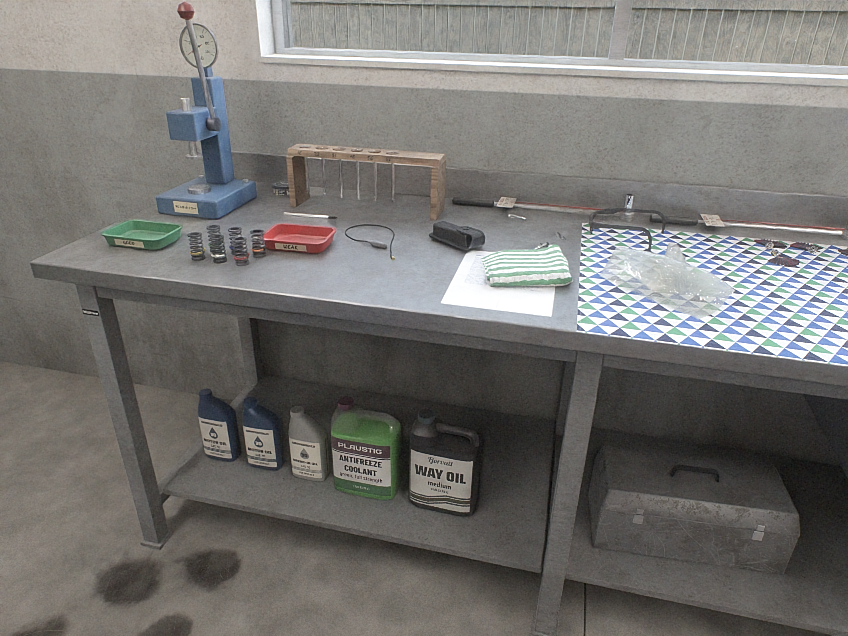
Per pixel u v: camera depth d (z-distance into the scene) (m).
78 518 1.857
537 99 1.645
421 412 1.603
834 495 1.753
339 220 1.605
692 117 1.573
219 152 1.672
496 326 1.114
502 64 1.649
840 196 1.553
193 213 1.602
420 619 1.570
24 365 2.623
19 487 1.971
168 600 1.609
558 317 1.126
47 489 1.965
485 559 1.546
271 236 1.444
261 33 1.763
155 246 1.385
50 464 2.070
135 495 1.684
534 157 1.715
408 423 2.024
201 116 1.550
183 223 1.566
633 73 1.556
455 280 1.268
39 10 1.884
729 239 1.516
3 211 2.275
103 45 1.883
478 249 1.431
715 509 1.457
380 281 1.259
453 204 1.748
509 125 1.693
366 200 1.771
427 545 1.575
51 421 2.280
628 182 1.656
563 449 1.265
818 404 1.620
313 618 1.568
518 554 1.549
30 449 2.137
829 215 1.571
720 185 1.629
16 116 2.076
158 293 1.274
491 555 1.545
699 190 1.621
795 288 1.256
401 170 1.798
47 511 1.881
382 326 1.247
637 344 1.061
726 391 1.886
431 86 1.698
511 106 1.670
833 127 1.506
